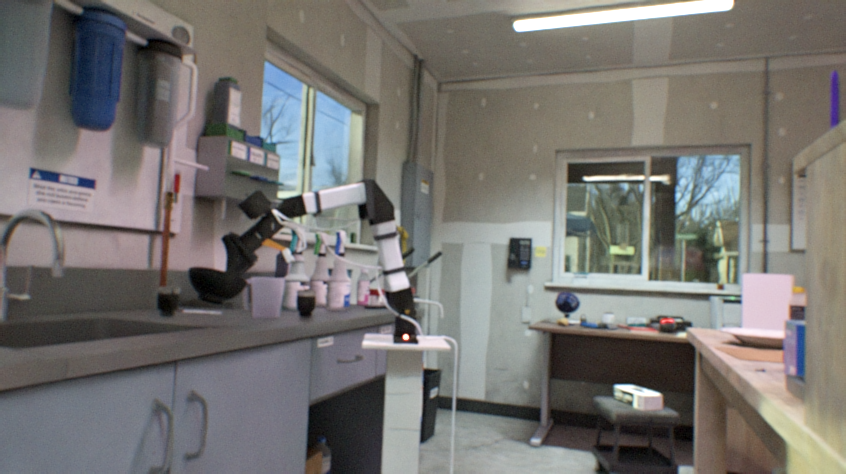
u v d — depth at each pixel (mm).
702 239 36691
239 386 1351
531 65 4220
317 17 2895
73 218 1634
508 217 4418
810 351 663
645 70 4149
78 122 1558
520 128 4432
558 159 4412
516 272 4369
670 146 4083
